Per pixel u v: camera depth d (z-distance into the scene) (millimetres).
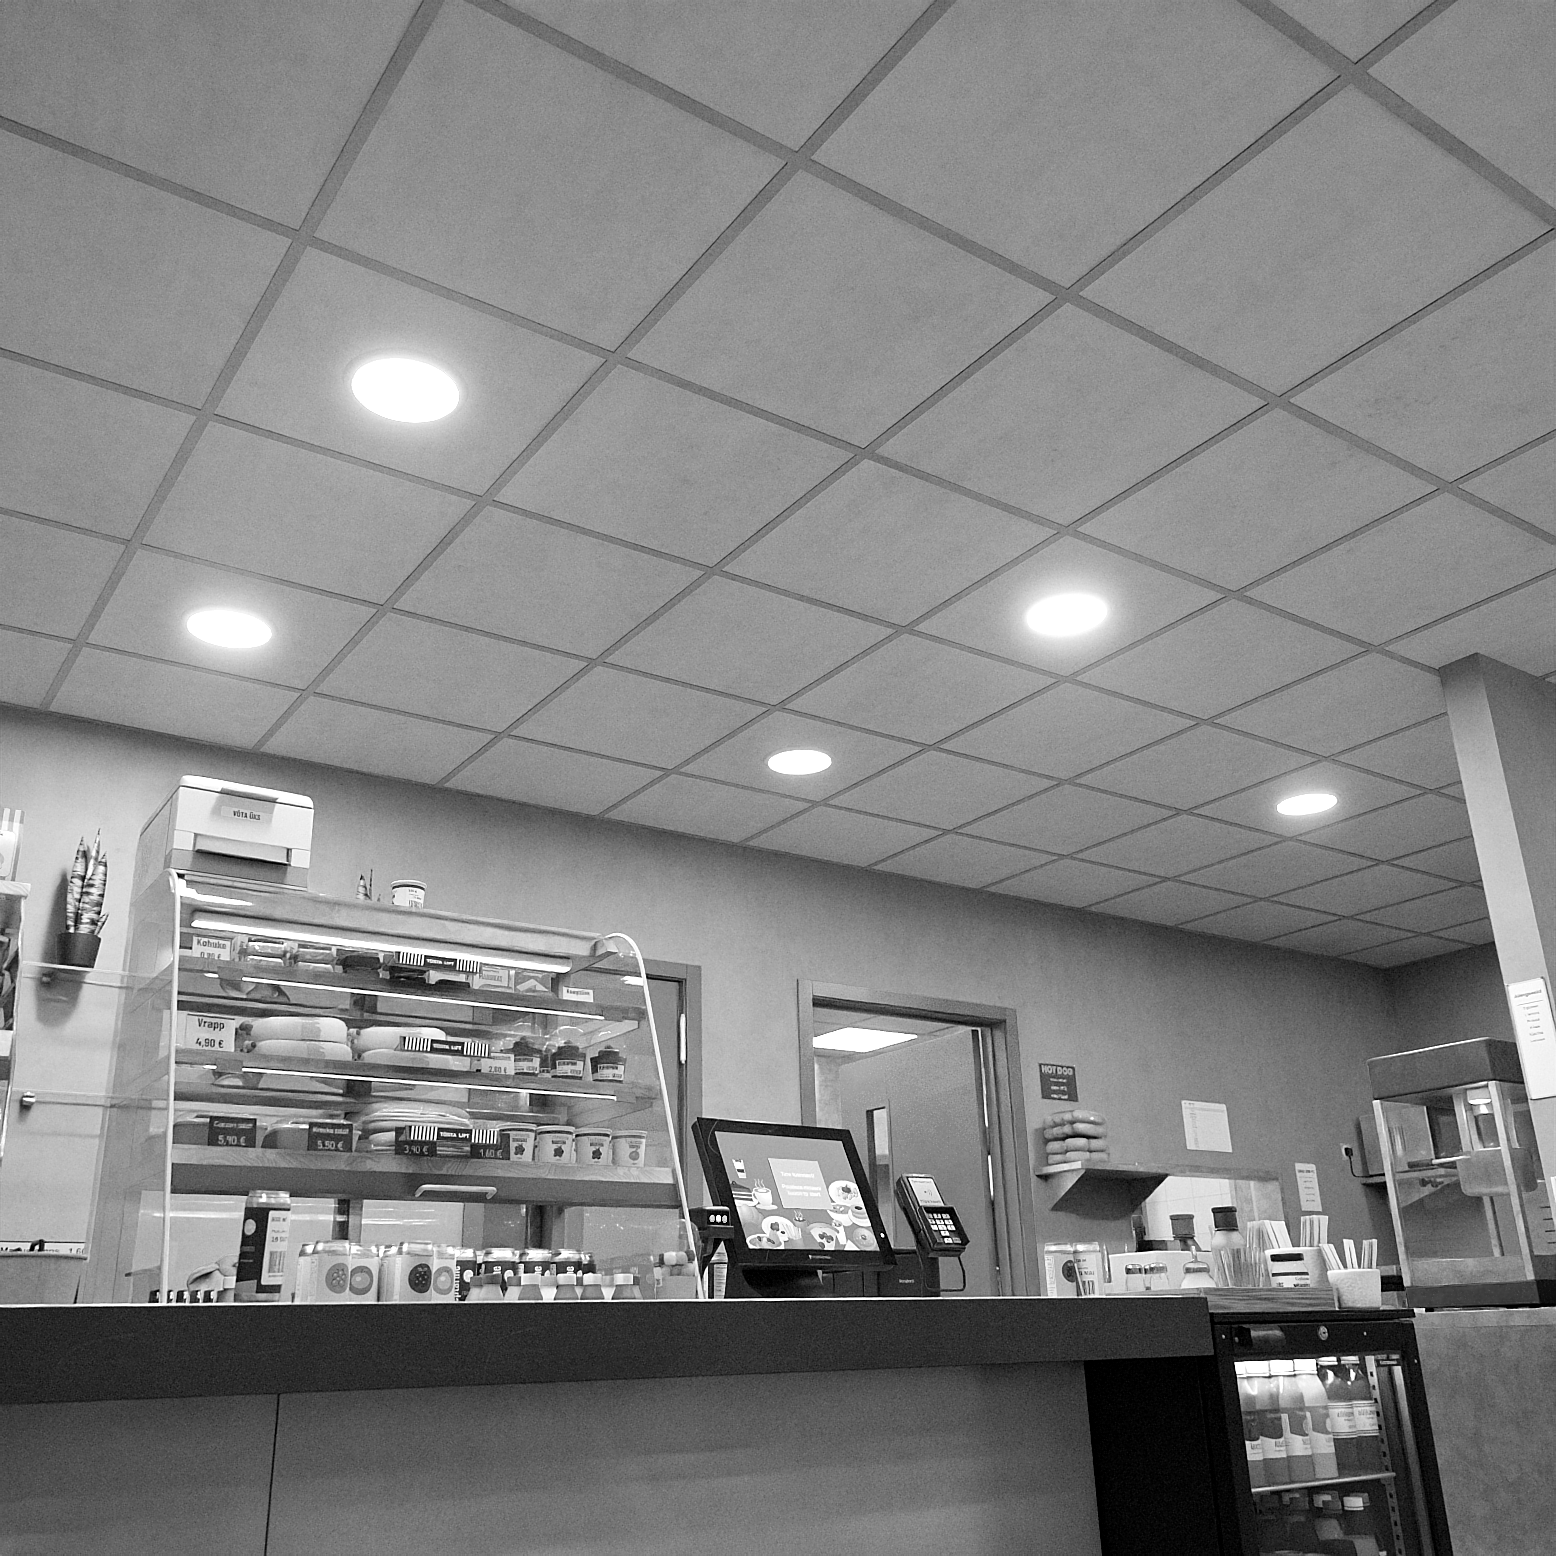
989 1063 6060
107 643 3869
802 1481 2380
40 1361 1565
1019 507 3364
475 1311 1848
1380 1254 6986
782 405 2975
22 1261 1693
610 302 2669
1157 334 2797
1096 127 2315
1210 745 4754
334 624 3805
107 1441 1847
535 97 2229
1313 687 4349
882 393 2947
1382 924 6906
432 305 2663
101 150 2302
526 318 2702
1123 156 2374
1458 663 4193
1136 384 2942
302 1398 1991
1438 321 2785
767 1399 2390
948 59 2184
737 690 4256
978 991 6029
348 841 4672
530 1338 1877
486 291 2632
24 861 4108
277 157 2326
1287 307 2734
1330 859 5938
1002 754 4777
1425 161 2402
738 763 4786
